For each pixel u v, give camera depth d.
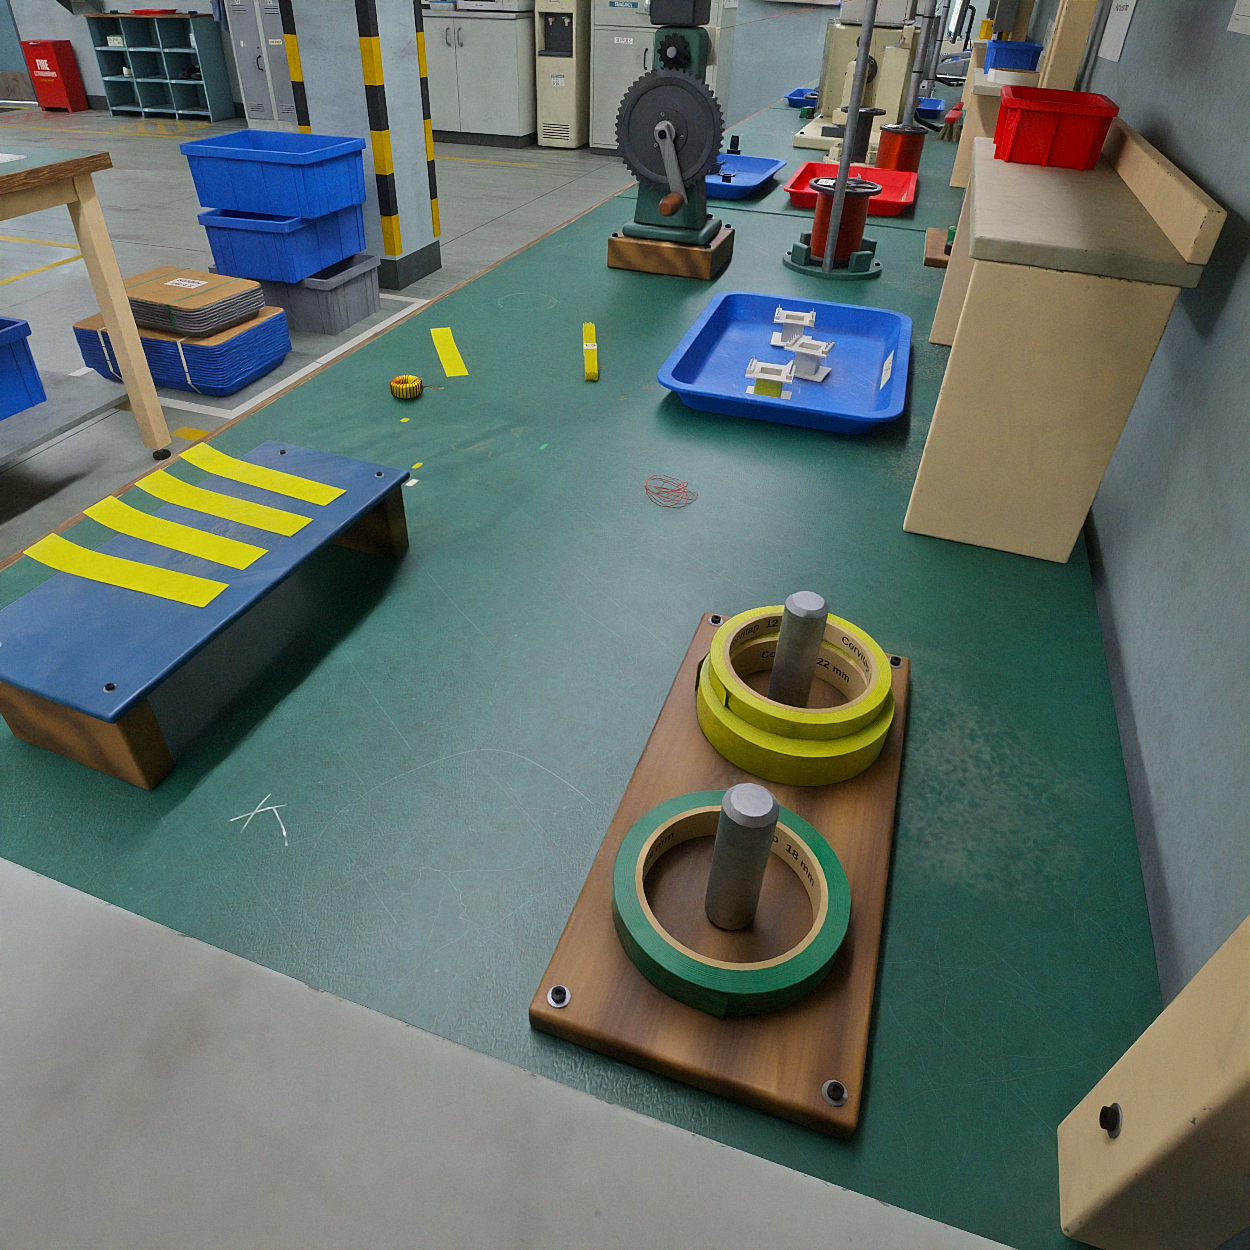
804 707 0.458
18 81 7.934
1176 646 0.460
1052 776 0.451
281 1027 0.186
